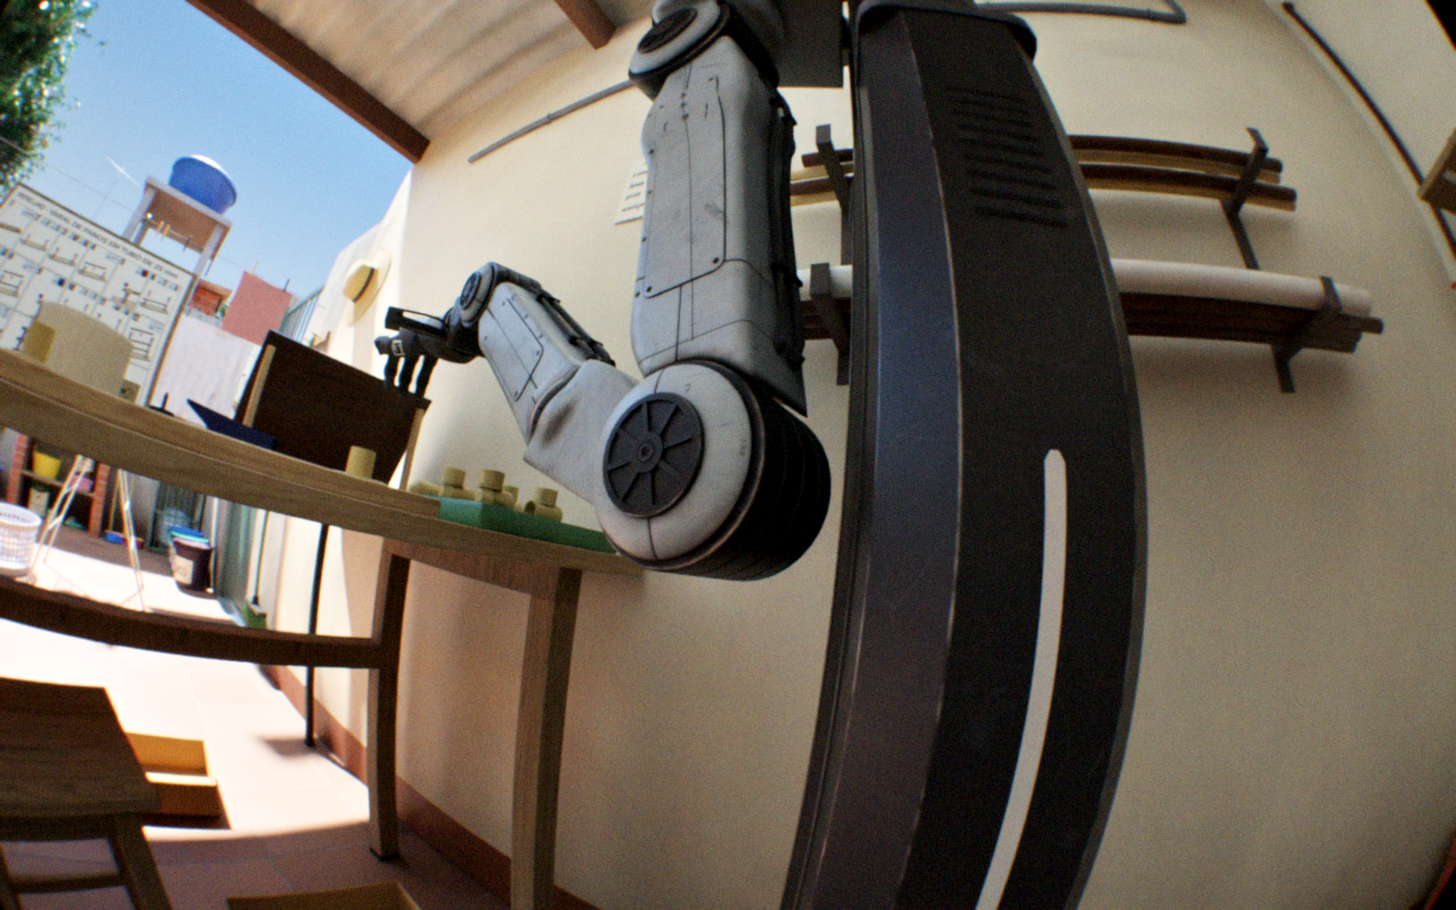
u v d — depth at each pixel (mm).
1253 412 437
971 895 110
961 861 115
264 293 1616
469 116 1808
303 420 836
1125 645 123
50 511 1358
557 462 289
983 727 127
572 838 706
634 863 650
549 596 659
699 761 663
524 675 645
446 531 457
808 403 742
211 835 462
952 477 150
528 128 1401
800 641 655
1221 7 480
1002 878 109
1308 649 317
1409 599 210
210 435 269
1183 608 440
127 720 581
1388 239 273
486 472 573
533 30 1439
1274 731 313
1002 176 171
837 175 709
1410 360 253
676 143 311
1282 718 312
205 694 990
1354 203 322
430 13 1256
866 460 210
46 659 462
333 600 1220
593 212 1099
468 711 874
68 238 240
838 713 190
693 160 297
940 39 201
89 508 1844
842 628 232
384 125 1691
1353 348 315
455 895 681
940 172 176
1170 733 401
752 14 358
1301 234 404
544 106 1453
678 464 212
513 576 697
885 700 147
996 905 106
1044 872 107
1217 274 369
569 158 1237
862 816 138
